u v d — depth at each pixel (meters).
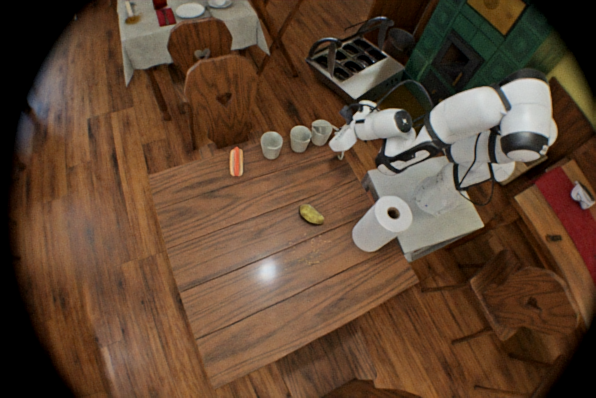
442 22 1.997
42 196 1.582
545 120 0.497
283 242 0.967
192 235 0.923
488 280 1.357
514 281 1.076
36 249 1.436
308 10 2.984
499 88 0.539
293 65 2.293
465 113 0.578
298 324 0.858
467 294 1.794
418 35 2.951
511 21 1.513
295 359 1.063
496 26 1.624
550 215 1.253
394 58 2.686
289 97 2.303
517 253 2.011
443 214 1.142
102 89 2.035
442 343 1.623
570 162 1.485
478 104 0.548
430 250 1.496
